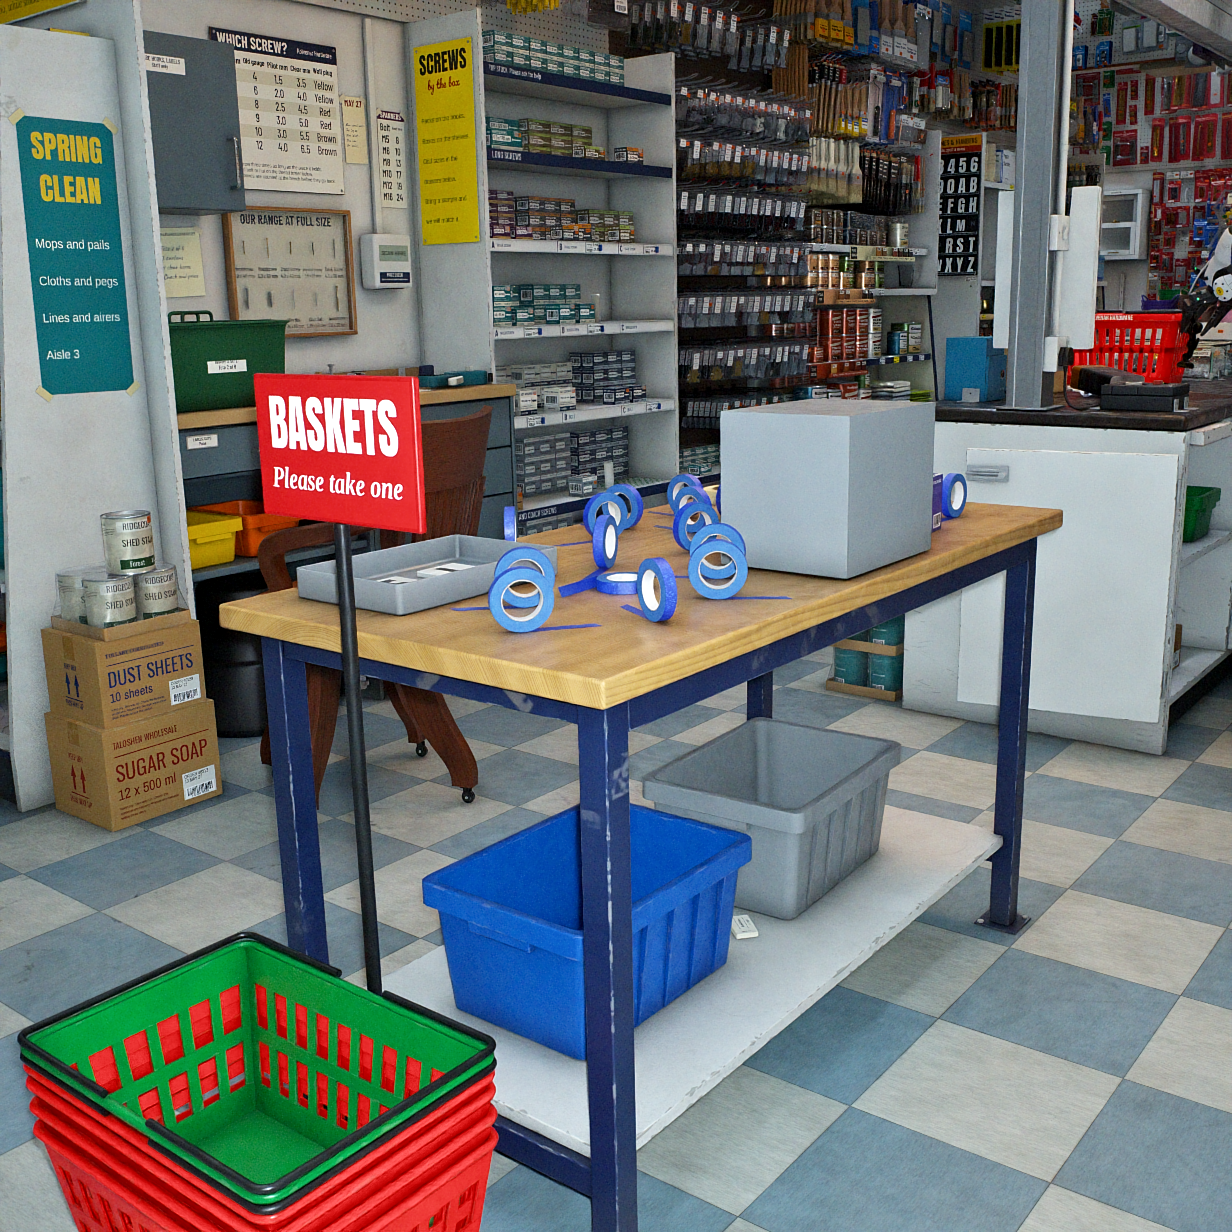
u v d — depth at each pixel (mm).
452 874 1851
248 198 3872
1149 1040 2065
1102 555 3250
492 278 4688
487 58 4227
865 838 2297
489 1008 1811
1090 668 3322
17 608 3047
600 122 5039
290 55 3909
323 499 1442
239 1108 1664
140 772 3029
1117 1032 2090
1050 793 3106
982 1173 1760
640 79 4938
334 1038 1576
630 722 1416
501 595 1506
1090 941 2389
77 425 3107
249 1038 1677
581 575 1832
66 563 3130
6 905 2627
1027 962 2320
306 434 1439
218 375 3417
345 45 4075
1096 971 2282
